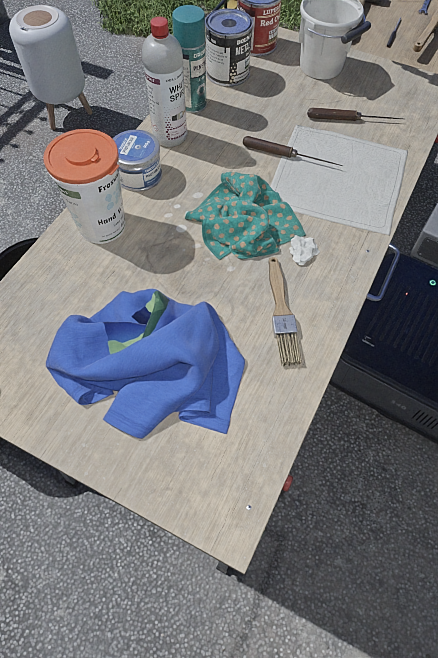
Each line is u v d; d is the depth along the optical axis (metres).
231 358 0.810
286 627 1.326
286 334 0.837
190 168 1.042
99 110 2.341
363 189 1.018
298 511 1.470
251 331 0.852
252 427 0.769
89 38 2.622
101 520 1.451
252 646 1.303
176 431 0.764
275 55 1.239
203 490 0.721
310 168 1.045
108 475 0.730
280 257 0.931
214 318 0.842
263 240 0.920
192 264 0.920
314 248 0.928
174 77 0.935
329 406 1.633
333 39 1.099
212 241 0.942
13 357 0.822
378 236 0.959
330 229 0.966
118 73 2.480
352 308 0.878
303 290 0.895
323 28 1.075
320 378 0.811
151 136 0.982
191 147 1.073
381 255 0.936
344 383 1.551
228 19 1.106
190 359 0.738
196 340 0.770
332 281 0.905
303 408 0.785
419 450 1.565
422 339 1.472
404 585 1.378
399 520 1.462
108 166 0.796
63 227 0.959
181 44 0.995
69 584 1.368
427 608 1.352
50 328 0.850
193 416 0.772
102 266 0.915
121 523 1.447
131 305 0.834
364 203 0.999
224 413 0.774
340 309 0.876
